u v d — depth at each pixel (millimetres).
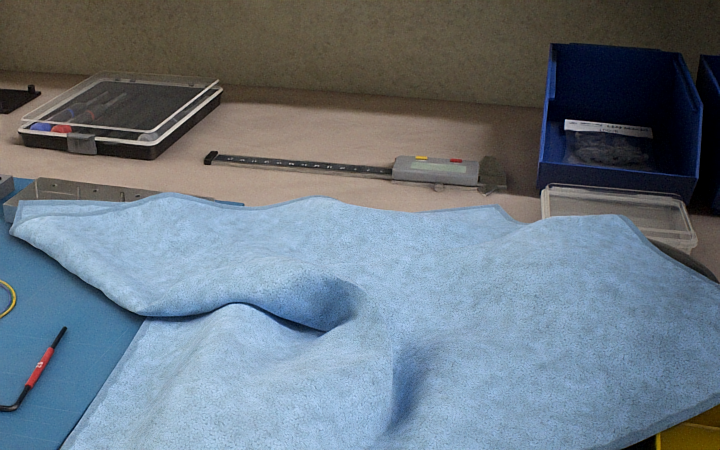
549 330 407
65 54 952
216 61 884
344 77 837
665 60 659
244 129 760
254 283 443
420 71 805
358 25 810
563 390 373
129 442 379
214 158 693
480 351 401
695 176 535
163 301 462
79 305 501
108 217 567
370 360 386
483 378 384
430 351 411
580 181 577
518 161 661
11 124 810
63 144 734
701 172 600
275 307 441
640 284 419
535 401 368
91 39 931
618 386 371
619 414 357
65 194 612
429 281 472
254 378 379
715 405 353
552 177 583
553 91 595
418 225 535
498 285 442
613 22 717
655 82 669
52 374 440
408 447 346
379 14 798
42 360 445
